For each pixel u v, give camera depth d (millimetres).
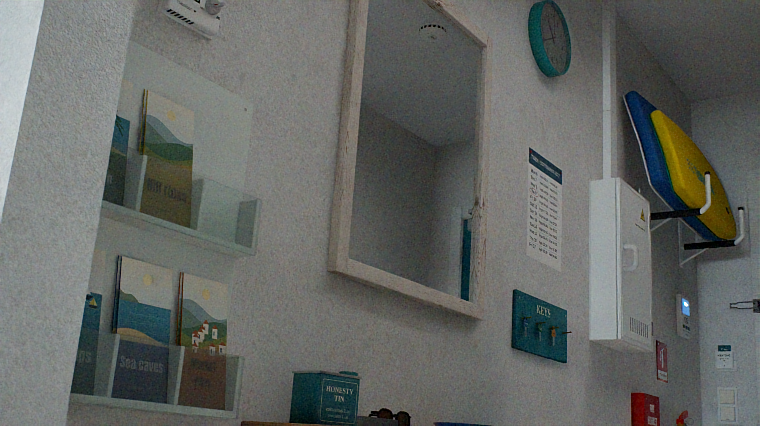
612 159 3015
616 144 3066
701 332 3765
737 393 3613
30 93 956
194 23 1439
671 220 3617
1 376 892
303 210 1648
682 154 3261
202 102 1449
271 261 1558
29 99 954
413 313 1923
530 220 2475
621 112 3240
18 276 920
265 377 1513
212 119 1464
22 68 971
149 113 1339
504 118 2411
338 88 1783
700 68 3738
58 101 985
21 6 1012
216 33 1473
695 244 3630
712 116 3997
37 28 976
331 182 1729
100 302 1227
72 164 991
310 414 1419
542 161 2590
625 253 2800
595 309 2756
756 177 3793
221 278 1440
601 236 2812
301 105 1677
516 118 2475
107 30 1053
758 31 3396
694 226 3372
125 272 1272
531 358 2386
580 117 2889
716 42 3505
